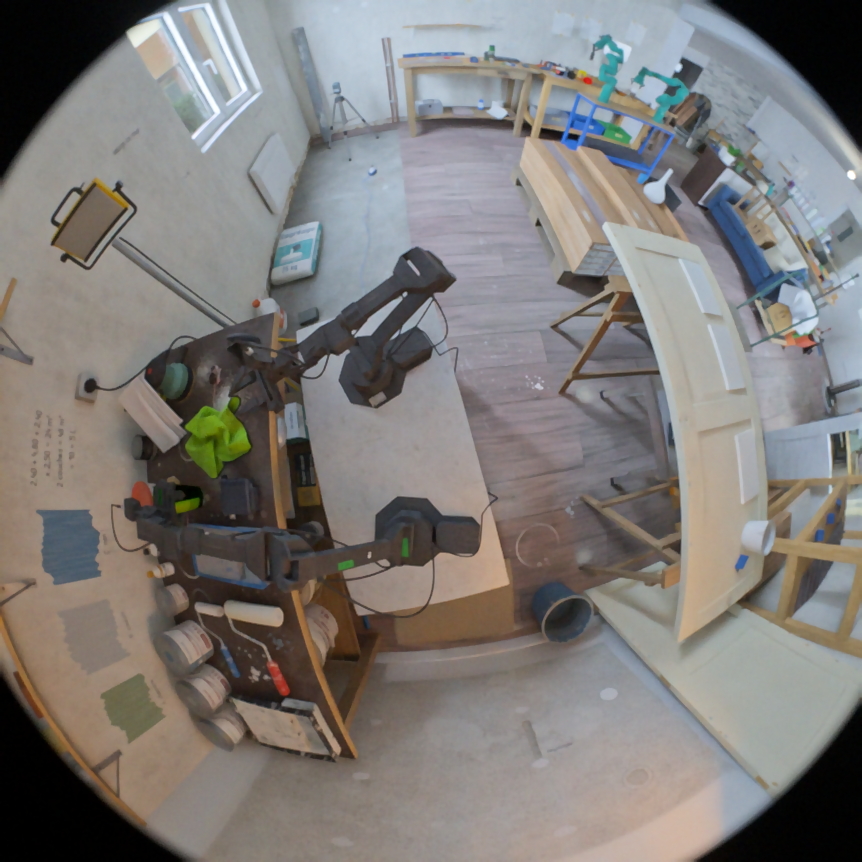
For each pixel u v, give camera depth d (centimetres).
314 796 28.4
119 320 48.6
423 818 25.1
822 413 144.5
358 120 180.9
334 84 105.7
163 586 55.9
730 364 68.3
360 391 81.7
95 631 21.5
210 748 32.1
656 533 134.1
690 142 206.2
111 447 47.4
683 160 205.7
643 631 82.7
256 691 51.4
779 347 155.4
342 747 48.4
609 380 147.5
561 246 145.3
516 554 134.5
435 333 85.2
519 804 27.3
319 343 51.7
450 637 127.5
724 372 68.0
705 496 63.1
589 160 129.4
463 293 155.1
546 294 155.3
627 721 47.8
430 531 70.2
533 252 160.3
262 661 53.6
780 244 106.9
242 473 61.8
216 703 40.7
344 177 177.1
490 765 46.2
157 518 34.0
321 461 79.7
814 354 157.7
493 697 83.3
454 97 164.4
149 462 62.0
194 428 61.3
